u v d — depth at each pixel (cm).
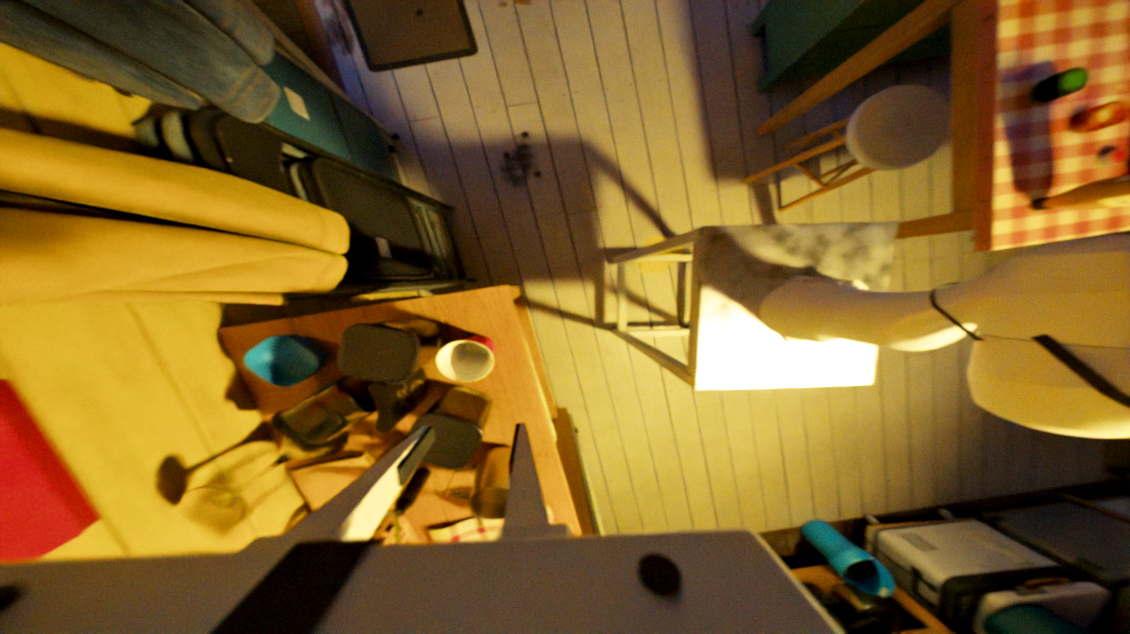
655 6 119.0
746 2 119.1
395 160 123.5
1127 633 126.0
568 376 147.0
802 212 135.2
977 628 128.5
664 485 160.3
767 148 129.7
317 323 51.1
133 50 32.6
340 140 90.1
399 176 124.7
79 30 30.0
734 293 61.6
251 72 41.2
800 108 107.6
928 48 111.6
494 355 53.0
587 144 127.3
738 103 126.0
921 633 124.1
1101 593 120.9
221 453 46.8
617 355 145.6
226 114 51.4
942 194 135.5
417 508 58.5
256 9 80.0
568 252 135.6
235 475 47.9
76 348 35.5
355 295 84.6
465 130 124.9
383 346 39.2
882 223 59.8
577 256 136.1
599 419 151.8
